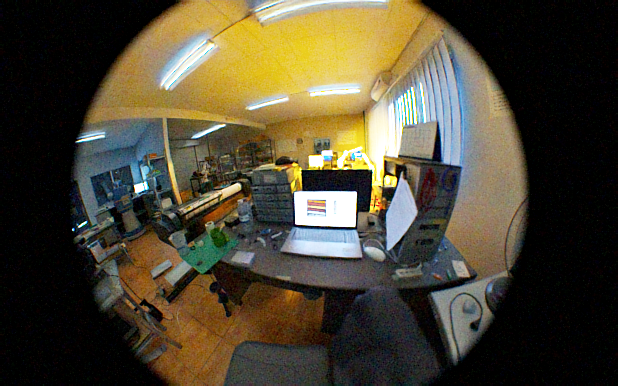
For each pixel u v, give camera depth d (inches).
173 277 44.12
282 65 62.44
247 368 10.85
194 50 28.39
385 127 88.60
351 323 9.74
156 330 13.14
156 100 51.66
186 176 205.79
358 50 45.24
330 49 47.42
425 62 24.00
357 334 7.80
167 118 73.15
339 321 22.12
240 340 25.14
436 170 12.12
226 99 96.67
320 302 38.57
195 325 26.24
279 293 43.33
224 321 30.49
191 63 35.60
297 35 36.84
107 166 67.56
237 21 22.67
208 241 29.03
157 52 18.85
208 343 21.71
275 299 40.80
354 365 5.25
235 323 30.51
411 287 13.36
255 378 9.29
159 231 31.07
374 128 119.66
